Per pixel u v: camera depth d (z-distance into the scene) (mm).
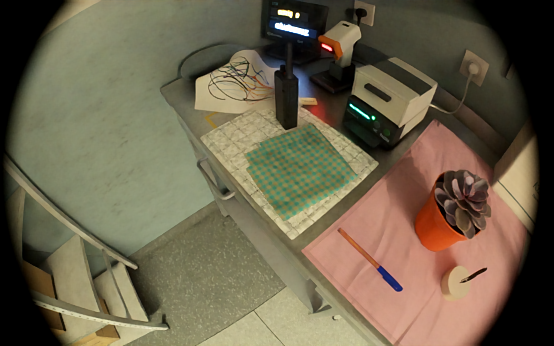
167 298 1047
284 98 423
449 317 231
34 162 457
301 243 344
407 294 274
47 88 385
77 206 692
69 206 660
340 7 663
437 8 383
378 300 276
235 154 453
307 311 1003
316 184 397
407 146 456
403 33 540
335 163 418
